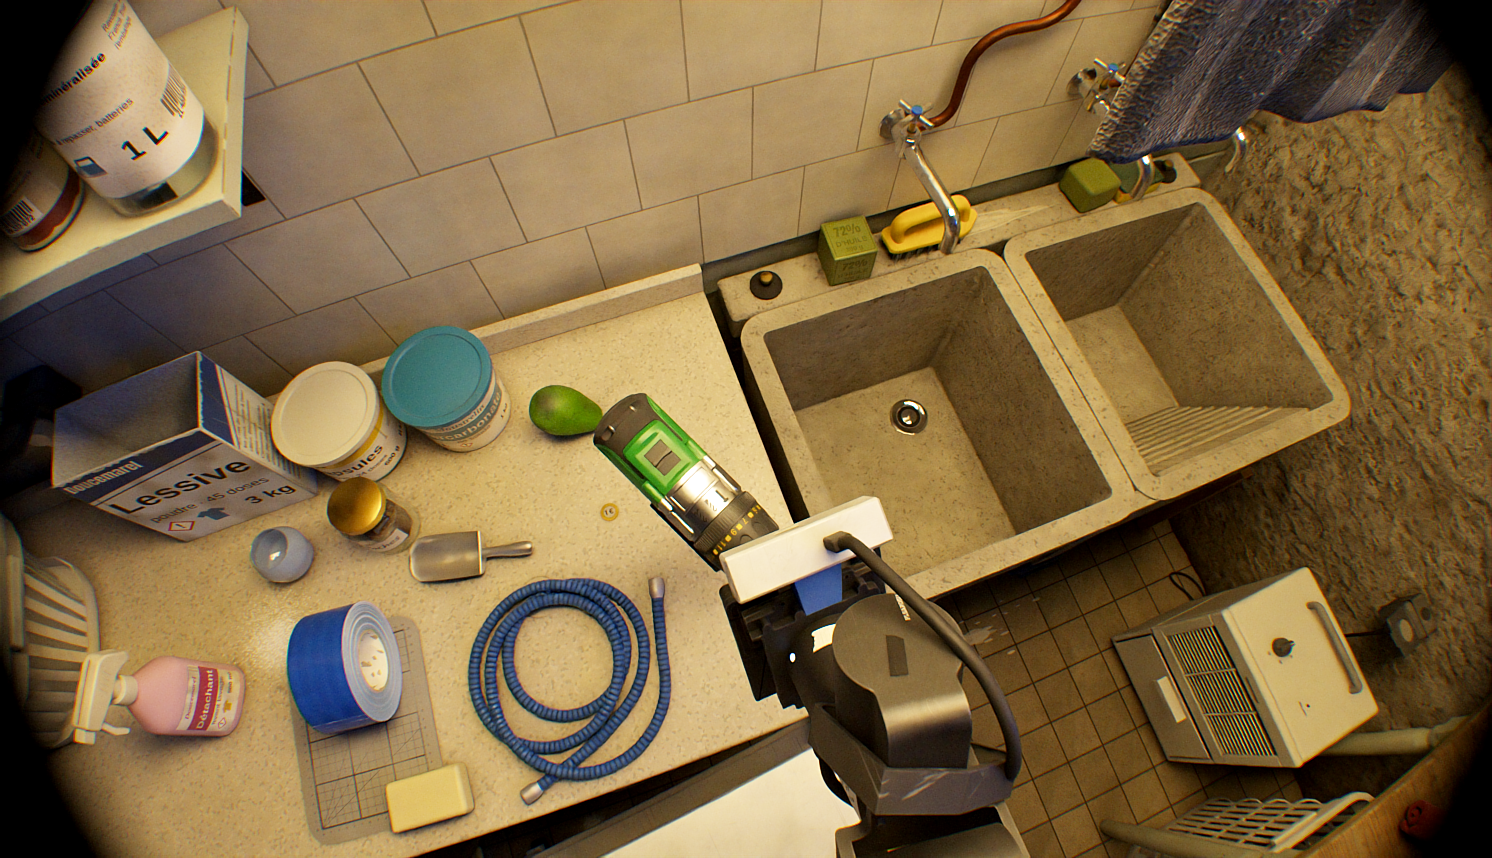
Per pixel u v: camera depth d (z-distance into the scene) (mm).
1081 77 927
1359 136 1006
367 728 772
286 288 765
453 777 728
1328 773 1441
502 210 791
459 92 634
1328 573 1335
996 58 844
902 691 273
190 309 730
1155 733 1580
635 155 789
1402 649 1052
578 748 774
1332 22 323
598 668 809
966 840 284
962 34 789
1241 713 1259
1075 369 1019
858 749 286
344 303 825
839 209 1021
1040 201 1140
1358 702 1175
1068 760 1587
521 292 934
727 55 709
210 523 834
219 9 474
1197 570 1753
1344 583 1298
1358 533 1236
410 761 760
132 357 752
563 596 817
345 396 814
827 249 1024
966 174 1052
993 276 1079
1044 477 1107
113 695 594
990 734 1610
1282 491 1404
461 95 638
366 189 691
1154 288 1328
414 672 798
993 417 1207
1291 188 1170
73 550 841
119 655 606
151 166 367
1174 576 1761
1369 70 361
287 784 745
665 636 814
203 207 401
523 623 827
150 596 823
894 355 1274
